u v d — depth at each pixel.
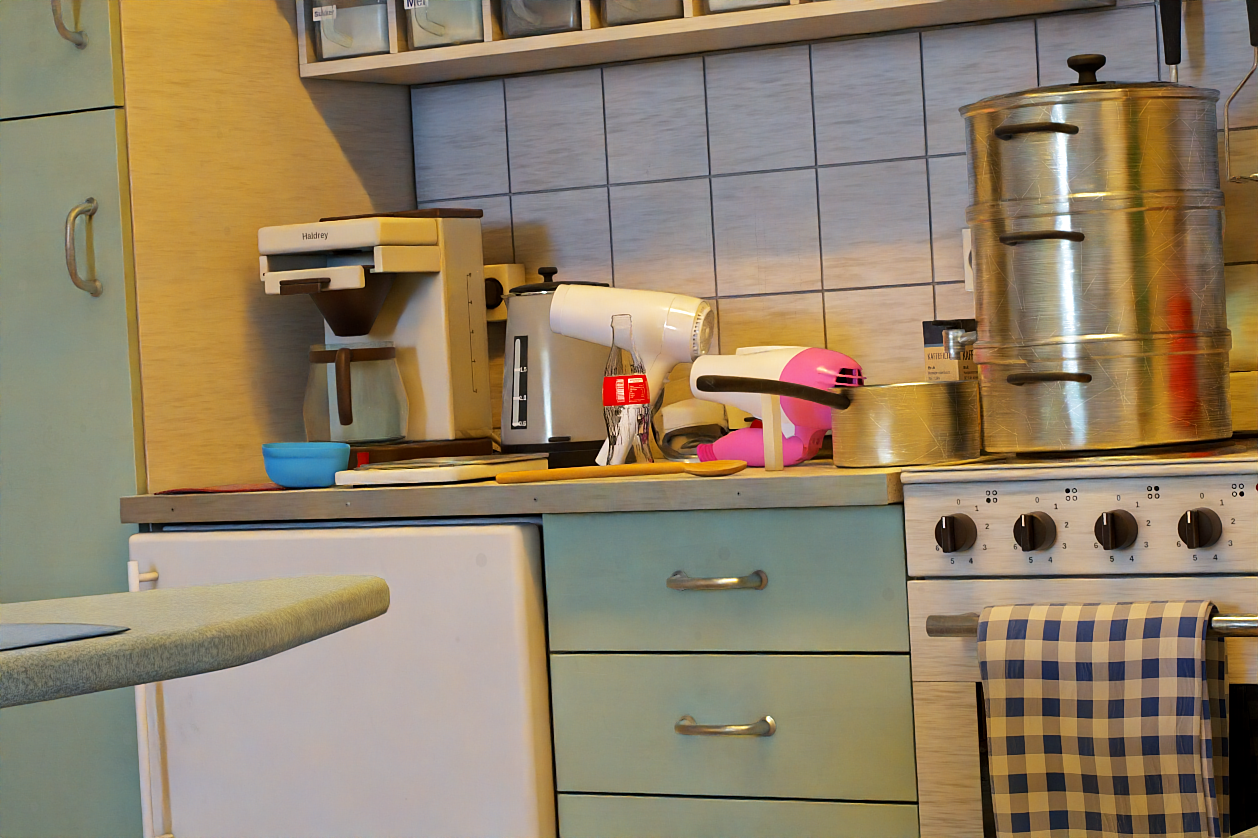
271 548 3.617
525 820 3.450
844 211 3.900
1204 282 3.200
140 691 3.675
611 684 3.427
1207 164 3.212
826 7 3.643
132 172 3.779
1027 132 3.150
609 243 4.082
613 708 3.427
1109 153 3.157
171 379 3.824
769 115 3.950
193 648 1.943
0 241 3.865
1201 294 3.196
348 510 3.560
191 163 3.869
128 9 3.783
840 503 3.229
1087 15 3.719
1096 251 3.160
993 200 3.220
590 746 3.445
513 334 3.851
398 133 4.221
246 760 3.651
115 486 3.786
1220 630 2.970
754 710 3.335
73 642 1.879
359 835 3.570
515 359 3.843
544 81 4.124
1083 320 3.165
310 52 4.048
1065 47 3.735
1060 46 3.739
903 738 3.243
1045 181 3.174
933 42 3.826
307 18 4.045
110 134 3.765
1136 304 3.161
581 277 4.107
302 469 3.635
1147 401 3.164
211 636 1.961
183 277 3.849
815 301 3.927
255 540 3.629
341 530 3.569
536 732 3.455
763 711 3.329
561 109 4.112
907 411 3.334
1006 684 3.064
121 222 3.764
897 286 3.870
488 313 4.138
